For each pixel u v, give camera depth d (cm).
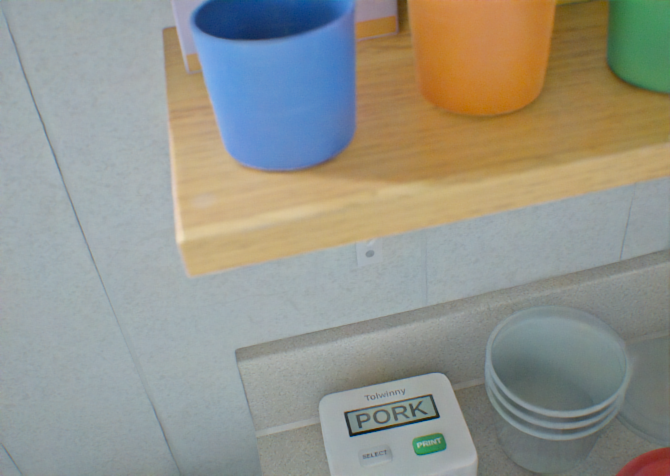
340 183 30.4
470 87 32.1
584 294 66.6
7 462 66.8
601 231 64.6
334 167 31.4
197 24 30.1
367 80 37.1
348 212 29.2
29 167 48.8
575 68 36.3
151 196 52.4
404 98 35.4
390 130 33.2
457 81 32.2
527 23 30.2
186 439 69.9
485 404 68.8
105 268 55.4
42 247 53.0
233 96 29.1
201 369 64.4
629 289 67.7
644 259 67.4
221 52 27.8
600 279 66.0
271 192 30.4
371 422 59.9
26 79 45.1
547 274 66.5
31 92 45.8
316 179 30.8
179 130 35.0
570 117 32.8
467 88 32.2
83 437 66.7
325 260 59.7
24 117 46.6
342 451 58.2
